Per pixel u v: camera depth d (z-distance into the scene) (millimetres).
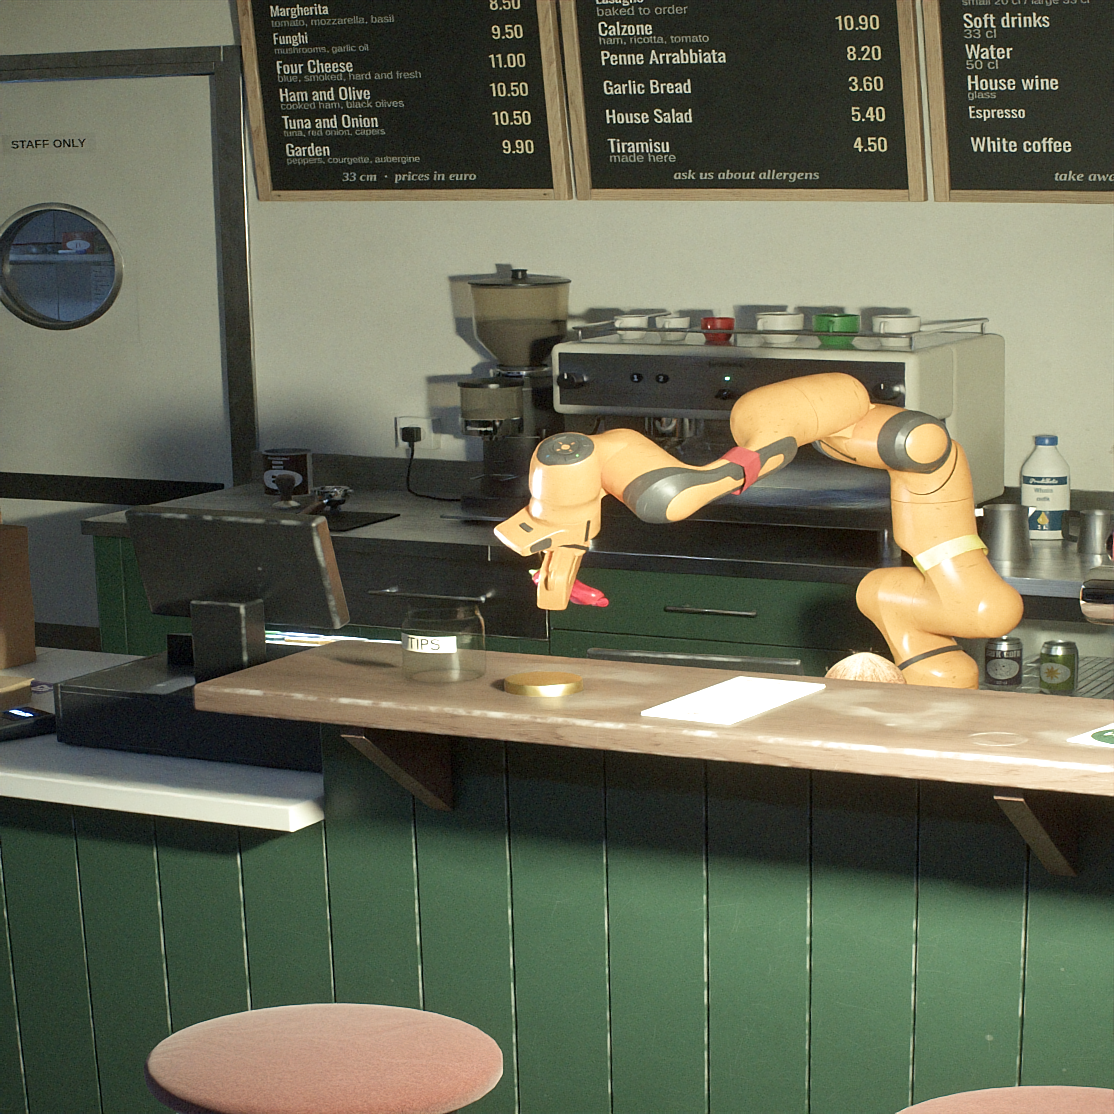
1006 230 5323
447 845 3264
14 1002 3631
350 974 3371
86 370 6430
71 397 6467
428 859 3280
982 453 5256
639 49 5510
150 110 6189
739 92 5450
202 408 6310
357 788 3301
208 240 6199
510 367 5597
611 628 5213
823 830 3041
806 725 2864
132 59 6101
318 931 3378
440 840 3266
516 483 5617
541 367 5608
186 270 6244
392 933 3328
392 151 5842
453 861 3265
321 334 6061
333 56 5821
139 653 5728
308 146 5928
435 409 5977
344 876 3340
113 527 5635
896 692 3019
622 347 5169
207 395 6296
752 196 5510
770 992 3117
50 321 6449
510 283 5508
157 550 3588
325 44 5819
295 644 3620
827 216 5480
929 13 5209
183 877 3451
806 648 5046
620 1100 3240
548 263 5777
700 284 5636
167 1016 3517
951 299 5406
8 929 3607
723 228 5585
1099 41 5094
